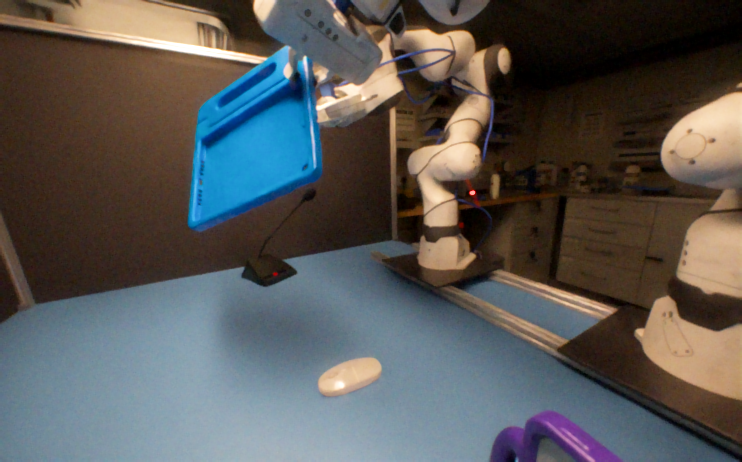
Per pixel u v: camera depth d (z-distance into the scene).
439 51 0.672
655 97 2.203
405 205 1.659
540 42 2.172
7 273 0.742
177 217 0.927
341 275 0.946
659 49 2.140
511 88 2.657
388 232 1.382
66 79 0.740
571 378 0.457
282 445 0.360
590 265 2.277
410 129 2.155
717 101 0.323
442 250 0.864
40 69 0.714
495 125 2.534
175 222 0.927
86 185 0.801
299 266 1.051
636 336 0.501
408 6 1.638
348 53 0.415
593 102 2.569
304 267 1.038
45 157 0.749
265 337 0.600
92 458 0.351
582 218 2.283
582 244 2.305
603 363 0.439
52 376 0.501
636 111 2.312
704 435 0.352
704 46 1.949
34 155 0.739
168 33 1.858
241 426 0.389
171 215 0.917
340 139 1.159
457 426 0.379
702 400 0.365
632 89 2.324
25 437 0.383
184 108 0.878
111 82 0.784
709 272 0.374
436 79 0.791
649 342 0.458
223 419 0.401
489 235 2.375
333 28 0.372
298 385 0.461
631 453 0.336
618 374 0.415
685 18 1.877
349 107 0.553
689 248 0.399
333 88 0.635
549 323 0.619
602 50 2.363
